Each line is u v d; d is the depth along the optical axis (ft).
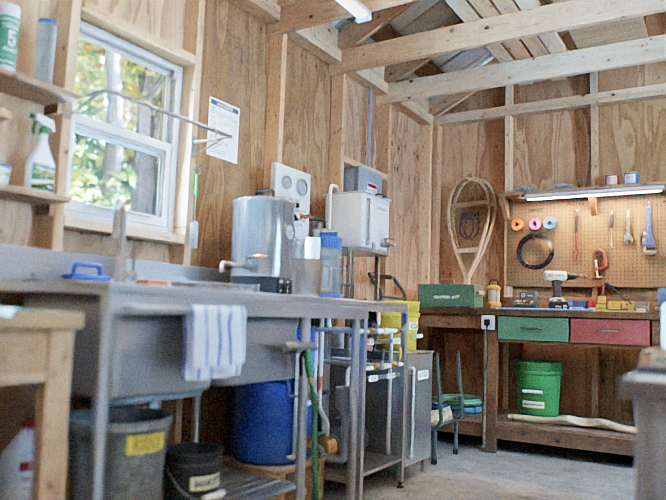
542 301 14.486
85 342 5.517
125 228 7.551
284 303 7.209
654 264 13.318
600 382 13.952
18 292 6.563
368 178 13.181
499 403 15.112
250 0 10.119
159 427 5.710
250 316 6.704
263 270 8.749
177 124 9.023
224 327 6.026
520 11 10.621
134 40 8.266
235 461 8.406
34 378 4.617
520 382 13.470
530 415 13.222
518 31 10.608
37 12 7.224
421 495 9.606
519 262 14.875
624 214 13.734
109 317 5.255
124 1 8.309
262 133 10.788
